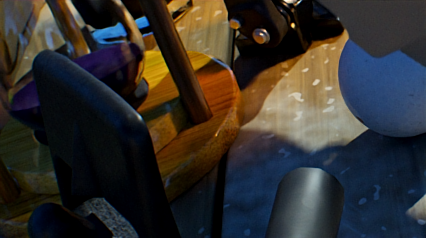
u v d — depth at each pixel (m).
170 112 0.351
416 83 0.308
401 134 0.321
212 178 0.345
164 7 0.335
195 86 0.351
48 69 0.245
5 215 0.341
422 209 0.300
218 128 0.352
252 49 0.412
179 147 0.348
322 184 0.222
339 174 0.327
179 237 0.224
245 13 0.385
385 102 0.310
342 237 0.299
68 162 0.253
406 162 0.322
